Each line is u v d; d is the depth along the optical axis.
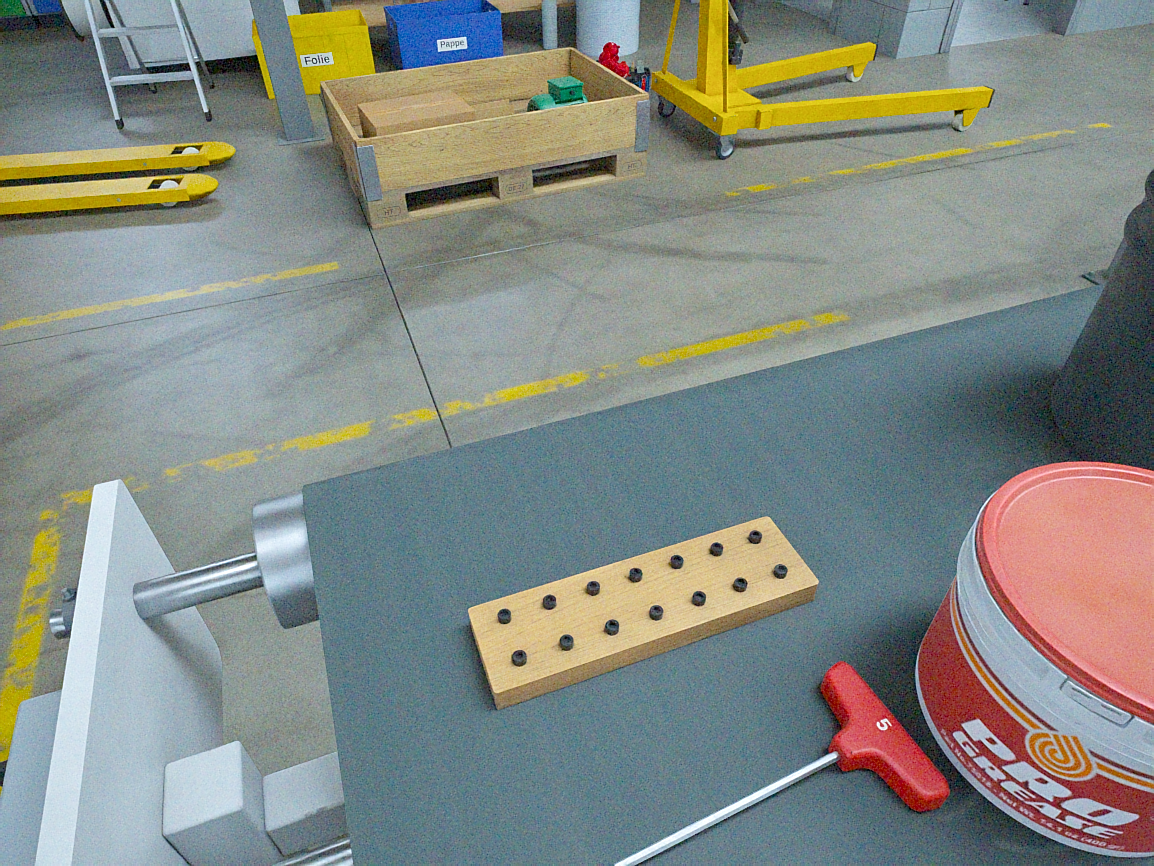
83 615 0.571
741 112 3.357
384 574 0.595
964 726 0.454
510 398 2.126
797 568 0.565
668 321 2.411
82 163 3.291
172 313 2.502
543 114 2.928
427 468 0.688
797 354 2.262
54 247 2.873
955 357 0.801
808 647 0.539
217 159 3.368
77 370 2.264
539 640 0.522
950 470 0.672
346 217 3.027
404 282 2.627
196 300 2.560
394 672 0.530
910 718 0.498
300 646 1.528
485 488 0.665
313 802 0.649
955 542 0.610
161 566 0.740
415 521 0.637
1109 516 0.443
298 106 3.591
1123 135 3.548
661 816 0.453
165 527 1.779
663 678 0.523
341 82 3.286
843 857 0.435
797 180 3.223
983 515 0.446
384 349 2.320
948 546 0.607
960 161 3.348
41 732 0.577
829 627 0.551
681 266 2.678
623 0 4.500
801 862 0.433
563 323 2.413
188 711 0.710
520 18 5.475
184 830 0.581
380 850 0.442
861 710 0.479
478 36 4.339
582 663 0.508
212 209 3.106
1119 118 3.719
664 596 0.548
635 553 0.607
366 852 0.441
